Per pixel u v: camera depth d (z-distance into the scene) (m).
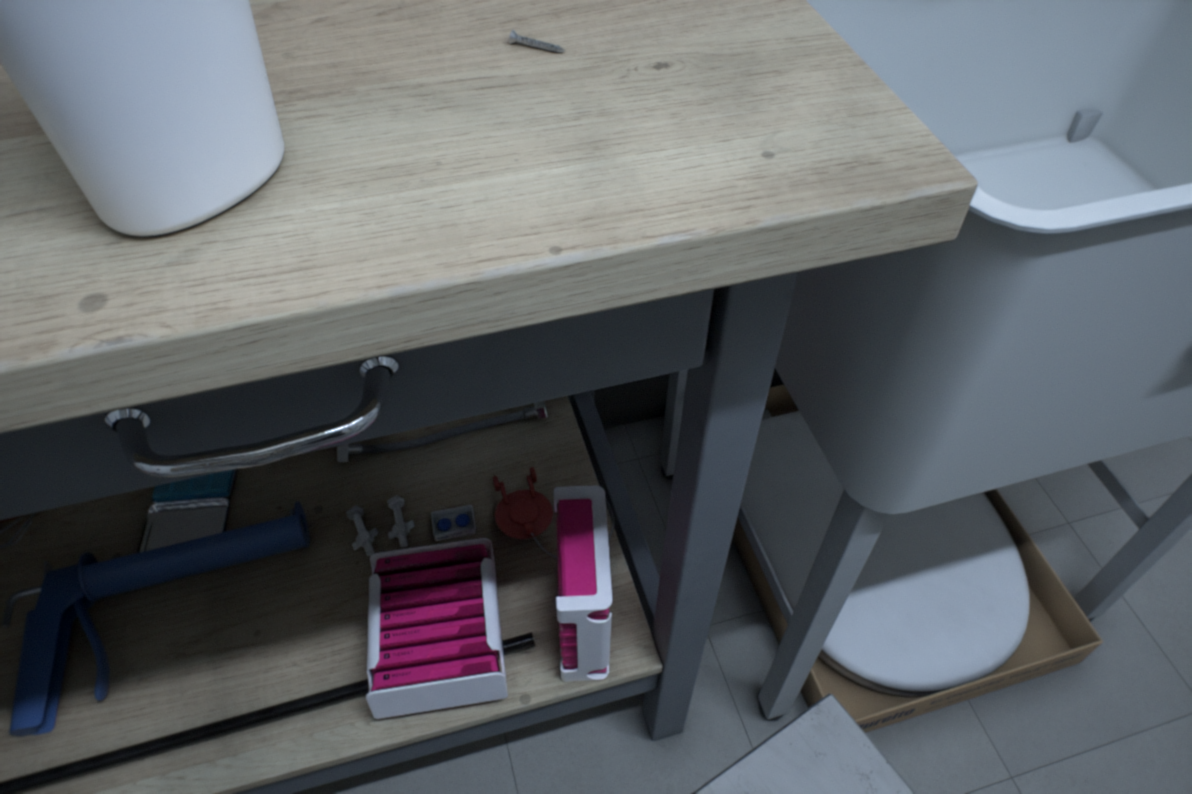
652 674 0.930
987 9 0.887
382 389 0.443
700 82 0.454
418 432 1.122
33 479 0.446
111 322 0.336
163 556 0.943
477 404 0.504
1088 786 1.077
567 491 0.863
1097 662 1.183
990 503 1.285
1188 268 0.525
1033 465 0.710
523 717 0.939
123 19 0.302
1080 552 1.295
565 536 0.833
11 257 0.360
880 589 1.186
